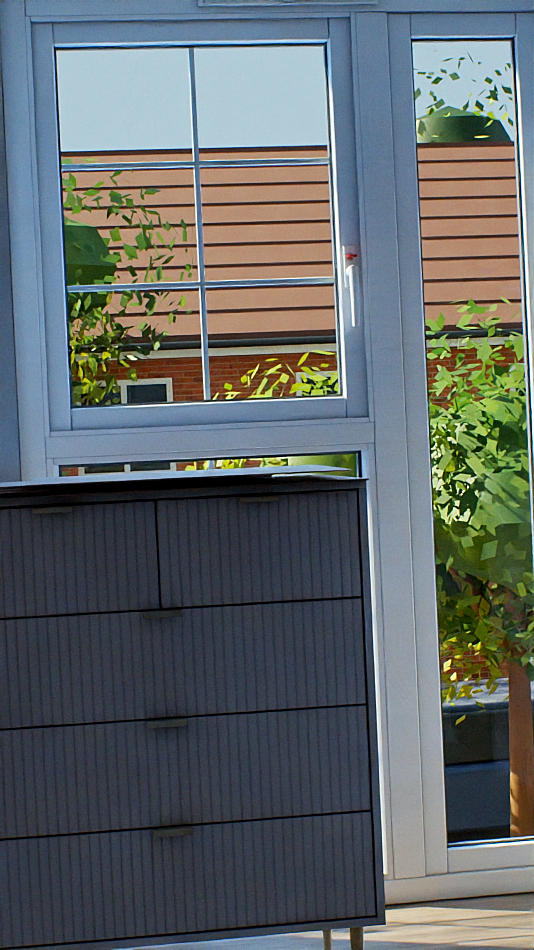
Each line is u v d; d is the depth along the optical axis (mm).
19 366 4012
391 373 4135
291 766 3423
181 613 3360
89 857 3366
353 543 3434
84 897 3365
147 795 3381
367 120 4117
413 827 4160
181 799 3391
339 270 4133
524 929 3908
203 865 3400
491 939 3845
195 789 3394
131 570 3369
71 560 3351
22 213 4007
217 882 3404
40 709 3347
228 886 3407
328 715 3433
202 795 3397
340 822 3439
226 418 4095
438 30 4150
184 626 3386
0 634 3333
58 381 4039
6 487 3320
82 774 3360
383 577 4140
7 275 3777
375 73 4118
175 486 3391
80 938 3365
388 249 4129
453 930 3928
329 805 3435
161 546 3377
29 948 3349
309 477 3633
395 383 4137
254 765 3411
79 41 4033
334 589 3430
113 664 3367
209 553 3393
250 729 3409
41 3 4005
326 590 3427
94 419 4052
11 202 4003
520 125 4186
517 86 4192
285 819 3422
